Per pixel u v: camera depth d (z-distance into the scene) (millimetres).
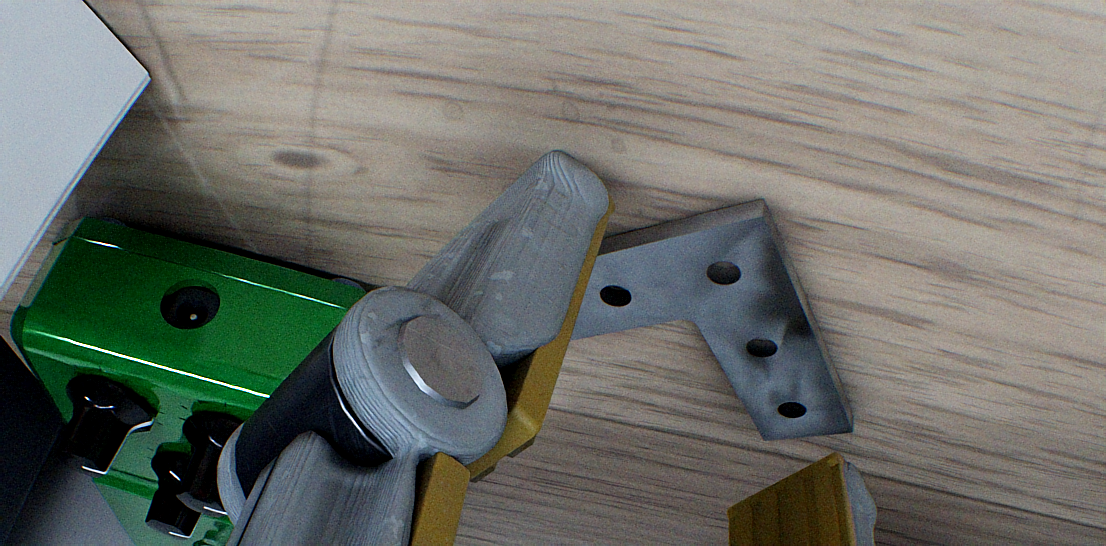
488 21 103
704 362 158
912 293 126
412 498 61
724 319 139
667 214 126
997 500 172
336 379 66
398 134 125
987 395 143
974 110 95
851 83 97
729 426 175
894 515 189
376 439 66
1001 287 119
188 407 152
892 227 116
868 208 114
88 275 148
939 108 96
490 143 122
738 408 168
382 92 118
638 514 223
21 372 273
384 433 64
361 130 125
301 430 69
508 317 81
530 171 109
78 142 111
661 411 176
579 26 100
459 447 66
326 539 61
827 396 150
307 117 125
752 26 94
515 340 79
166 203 152
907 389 148
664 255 129
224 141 133
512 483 224
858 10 88
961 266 118
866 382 150
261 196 144
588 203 106
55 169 108
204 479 148
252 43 114
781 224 122
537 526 246
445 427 65
